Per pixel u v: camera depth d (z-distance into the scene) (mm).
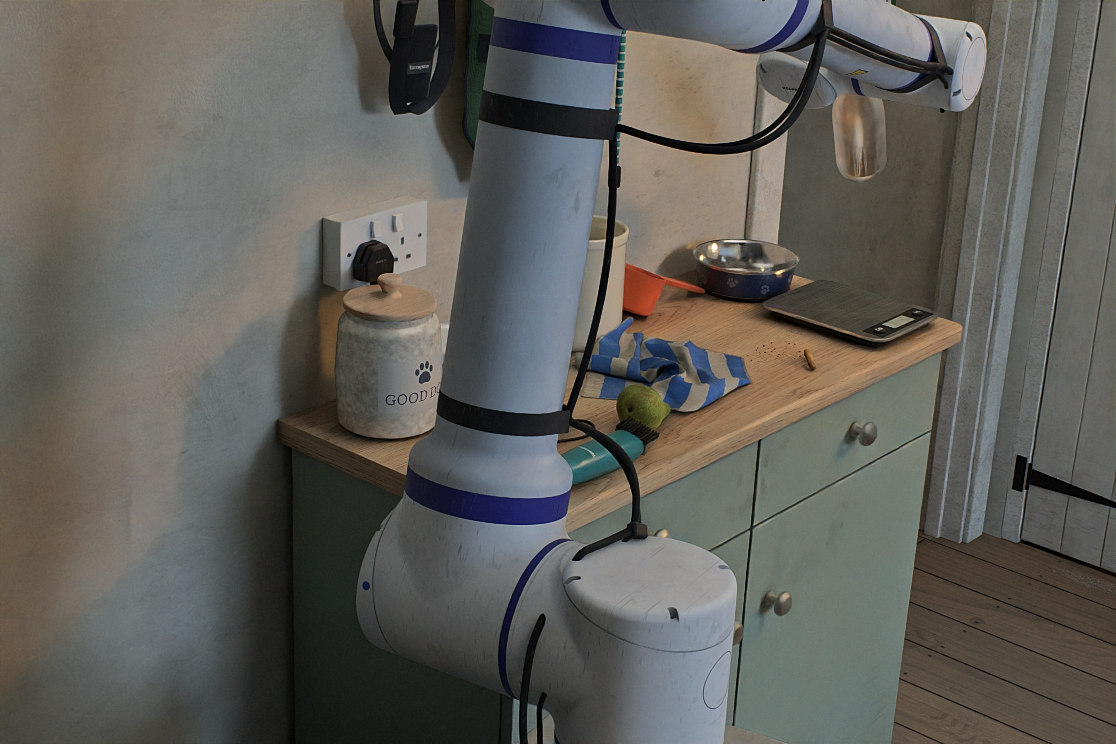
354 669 2303
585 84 1643
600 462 2130
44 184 1914
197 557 2228
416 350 2183
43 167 1907
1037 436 3850
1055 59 3605
